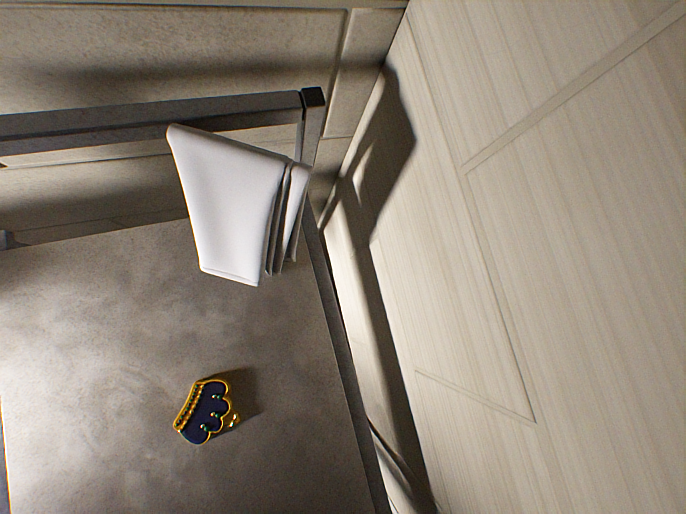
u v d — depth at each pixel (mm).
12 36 228
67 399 371
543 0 158
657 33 120
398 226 387
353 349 827
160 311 412
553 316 190
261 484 396
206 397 395
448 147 260
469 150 234
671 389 137
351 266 667
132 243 422
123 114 243
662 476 148
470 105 224
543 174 178
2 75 256
